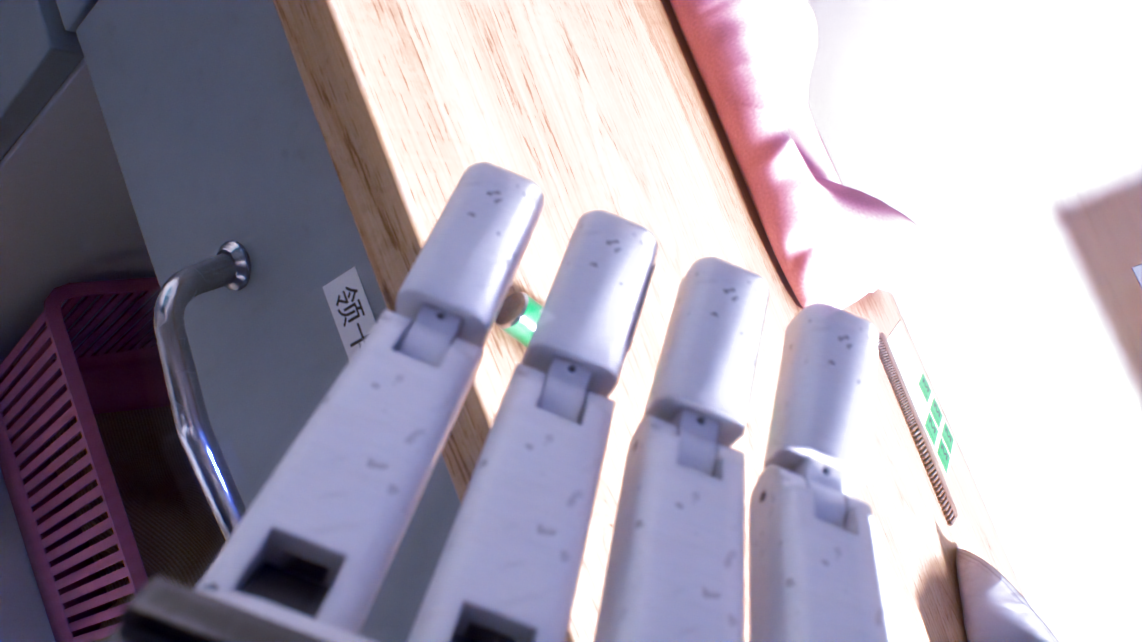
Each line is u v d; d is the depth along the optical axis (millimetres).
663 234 402
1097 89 734
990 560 741
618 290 117
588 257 119
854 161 855
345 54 253
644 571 87
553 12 398
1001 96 776
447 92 290
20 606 711
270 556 78
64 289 640
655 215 403
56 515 676
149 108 345
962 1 784
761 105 520
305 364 309
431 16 301
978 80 785
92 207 552
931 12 800
